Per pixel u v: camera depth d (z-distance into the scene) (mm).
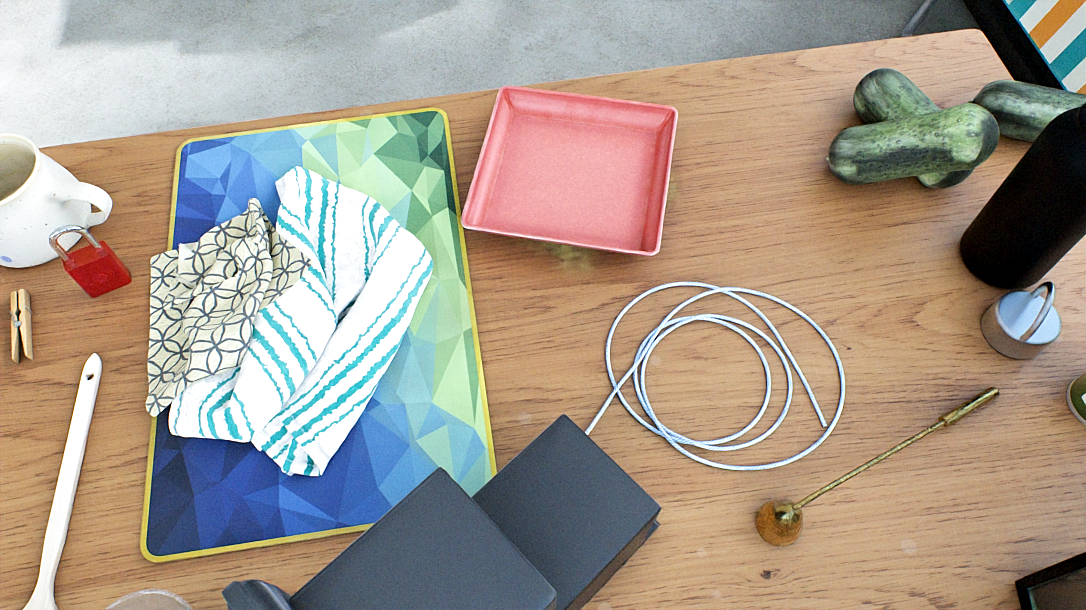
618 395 659
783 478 622
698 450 635
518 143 791
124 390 674
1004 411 646
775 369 670
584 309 704
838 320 692
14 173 765
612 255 732
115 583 593
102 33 1979
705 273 720
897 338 682
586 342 687
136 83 1887
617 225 738
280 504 618
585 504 498
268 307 679
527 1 2001
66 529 612
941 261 721
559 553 484
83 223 749
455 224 750
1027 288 704
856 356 674
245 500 620
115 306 717
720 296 707
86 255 690
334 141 807
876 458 598
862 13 1952
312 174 764
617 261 729
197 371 637
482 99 835
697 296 704
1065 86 1468
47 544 602
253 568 597
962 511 606
